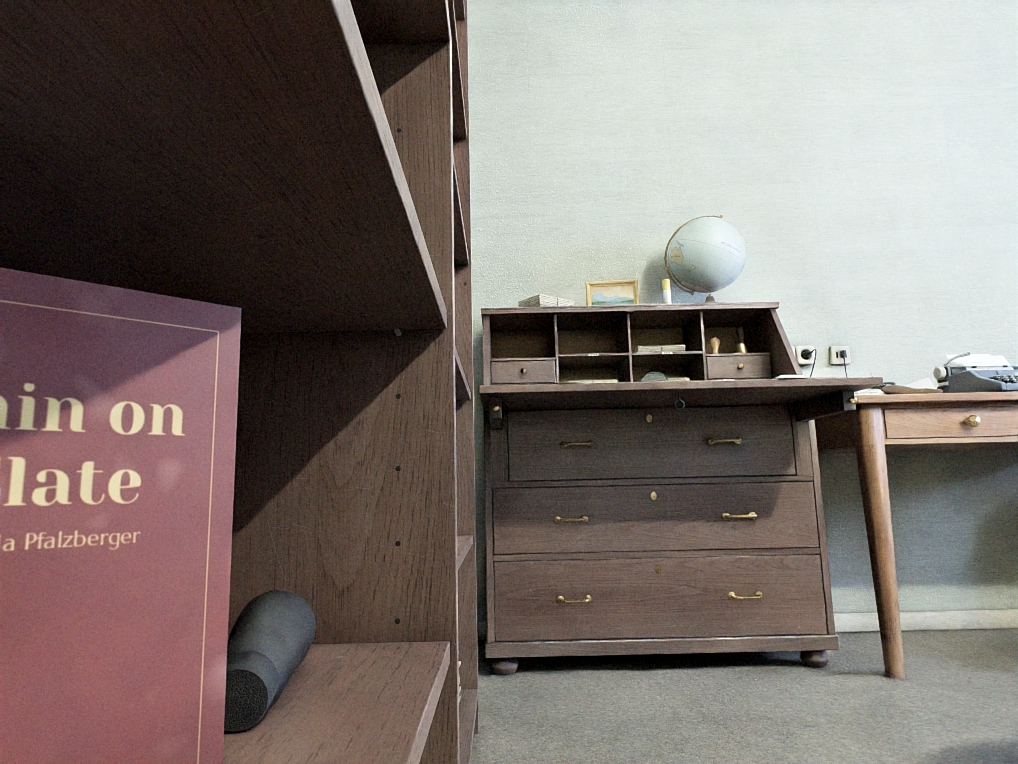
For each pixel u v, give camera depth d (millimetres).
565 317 2228
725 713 1483
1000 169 2538
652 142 2559
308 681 451
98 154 286
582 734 1376
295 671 477
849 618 2265
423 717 377
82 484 253
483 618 2279
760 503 1883
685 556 1860
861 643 2097
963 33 2631
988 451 2366
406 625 566
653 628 1829
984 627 2259
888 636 1732
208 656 276
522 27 2640
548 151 2554
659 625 1831
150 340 277
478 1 2659
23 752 231
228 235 378
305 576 573
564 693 1654
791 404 1928
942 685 1650
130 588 260
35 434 245
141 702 257
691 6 2653
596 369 2391
